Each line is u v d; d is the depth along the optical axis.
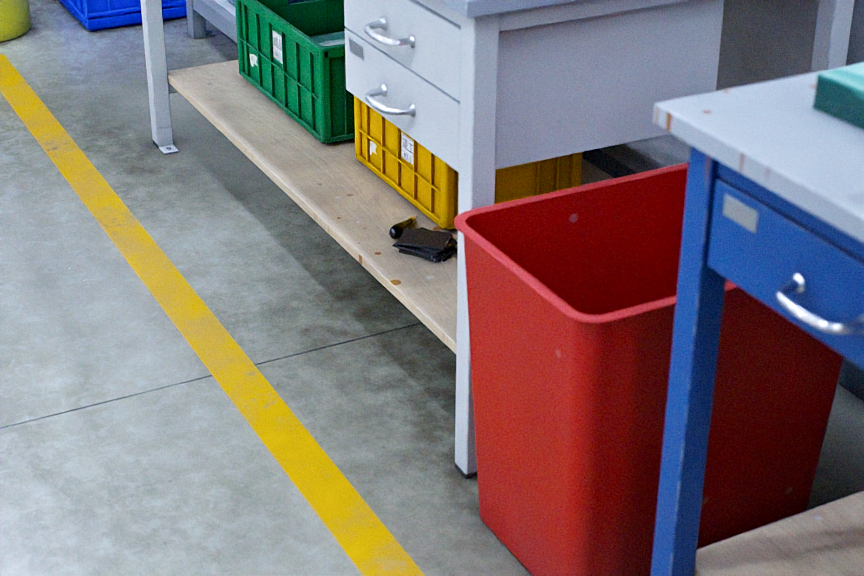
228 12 4.108
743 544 1.931
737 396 2.007
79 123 3.742
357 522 2.268
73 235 3.164
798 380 2.053
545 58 2.153
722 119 1.581
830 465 2.406
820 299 1.496
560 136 2.226
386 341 2.763
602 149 3.165
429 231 2.709
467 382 2.287
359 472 2.386
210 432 2.489
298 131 3.212
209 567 2.170
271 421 2.519
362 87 2.417
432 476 2.377
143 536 2.235
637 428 1.942
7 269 3.021
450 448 2.448
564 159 2.818
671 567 1.863
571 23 2.149
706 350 1.726
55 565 2.173
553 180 2.827
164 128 3.579
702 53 2.287
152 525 2.260
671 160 2.944
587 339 1.833
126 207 3.290
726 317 1.922
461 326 2.263
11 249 3.103
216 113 3.308
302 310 2.869
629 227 2.219
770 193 1.537
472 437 2.338
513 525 2.163
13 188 3.383
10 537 2.232
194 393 2.599
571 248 2.182
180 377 2.646
